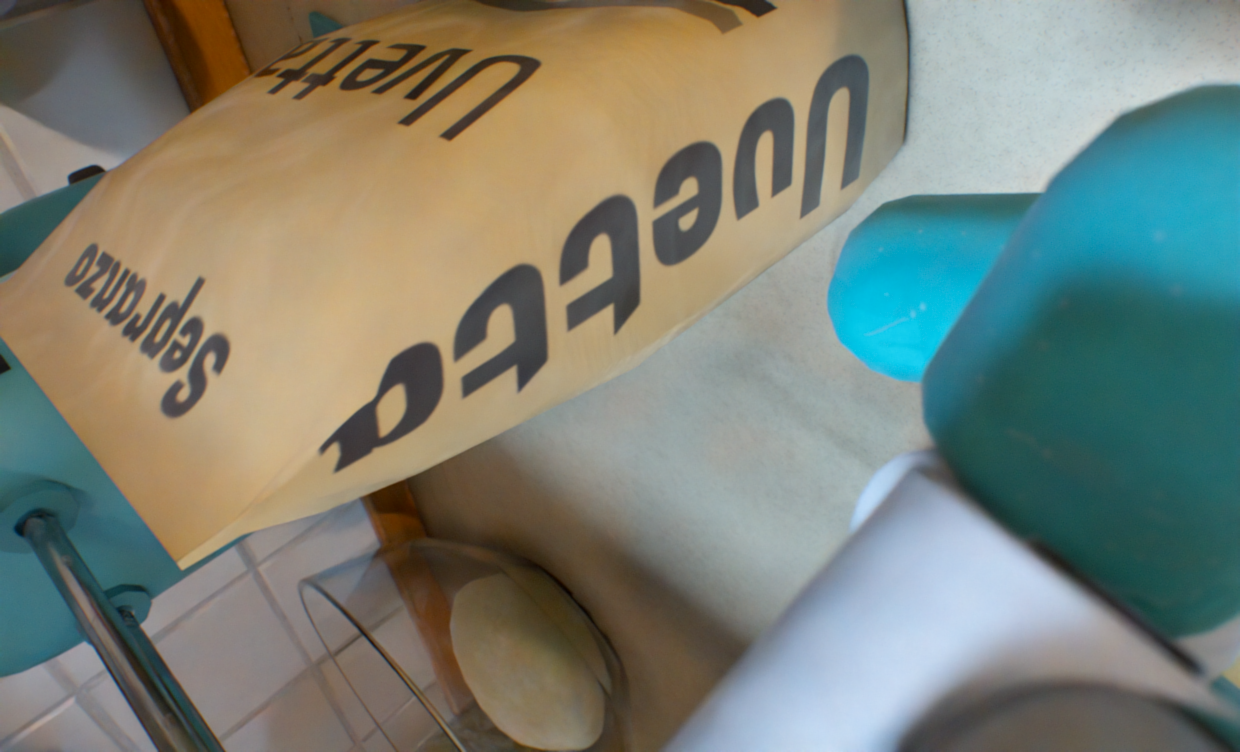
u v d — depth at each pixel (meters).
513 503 0.414
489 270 0.098
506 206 0.099
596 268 0.109
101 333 0.120
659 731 0.433
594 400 0.301
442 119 0.109
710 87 0.116
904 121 0.157
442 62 0.123
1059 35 0.132
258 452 0.087
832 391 0.210
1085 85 0.133
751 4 0.126
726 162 0.121
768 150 0.127
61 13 0.318
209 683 0.486
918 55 0.149
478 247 0.097
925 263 0.070
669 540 0.315
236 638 0.488
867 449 0.212
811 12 0.129
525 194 0.100
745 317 0.219
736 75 0.119
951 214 0.071
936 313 0.070
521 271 0.101
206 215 0.115
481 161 0.102
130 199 0.134
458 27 0.141
